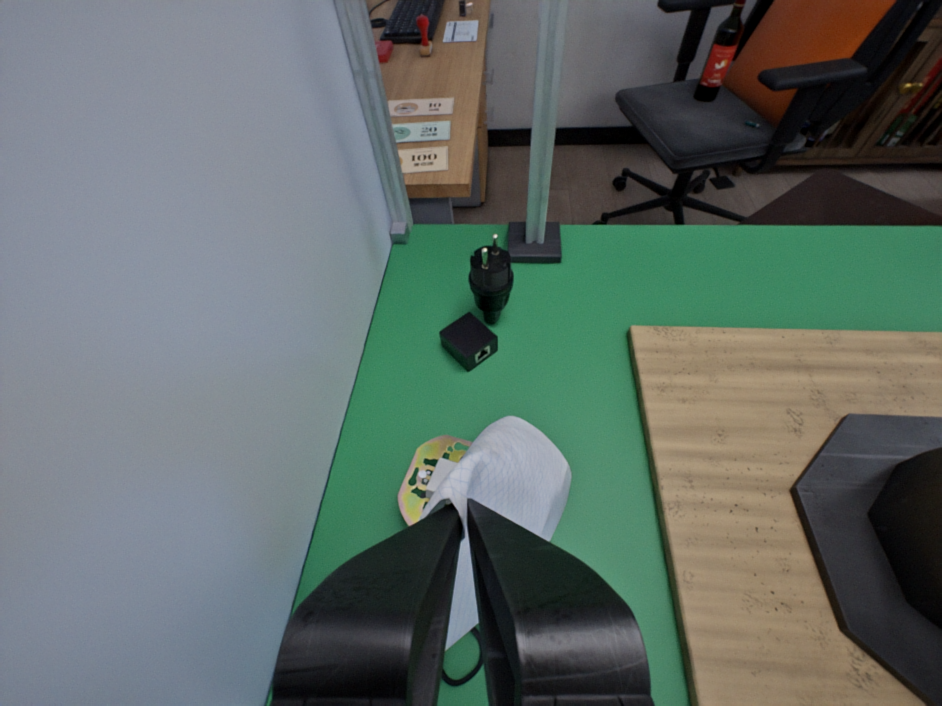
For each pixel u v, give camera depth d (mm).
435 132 777
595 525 300
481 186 1759
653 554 287
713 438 318
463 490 132
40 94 123
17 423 120
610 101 1939
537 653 60
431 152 738
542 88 329
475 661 258
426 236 493
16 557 121
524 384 370
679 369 354
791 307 405
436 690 90
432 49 1005
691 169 1278
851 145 1765
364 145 389
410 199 732
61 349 131
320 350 311
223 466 208
